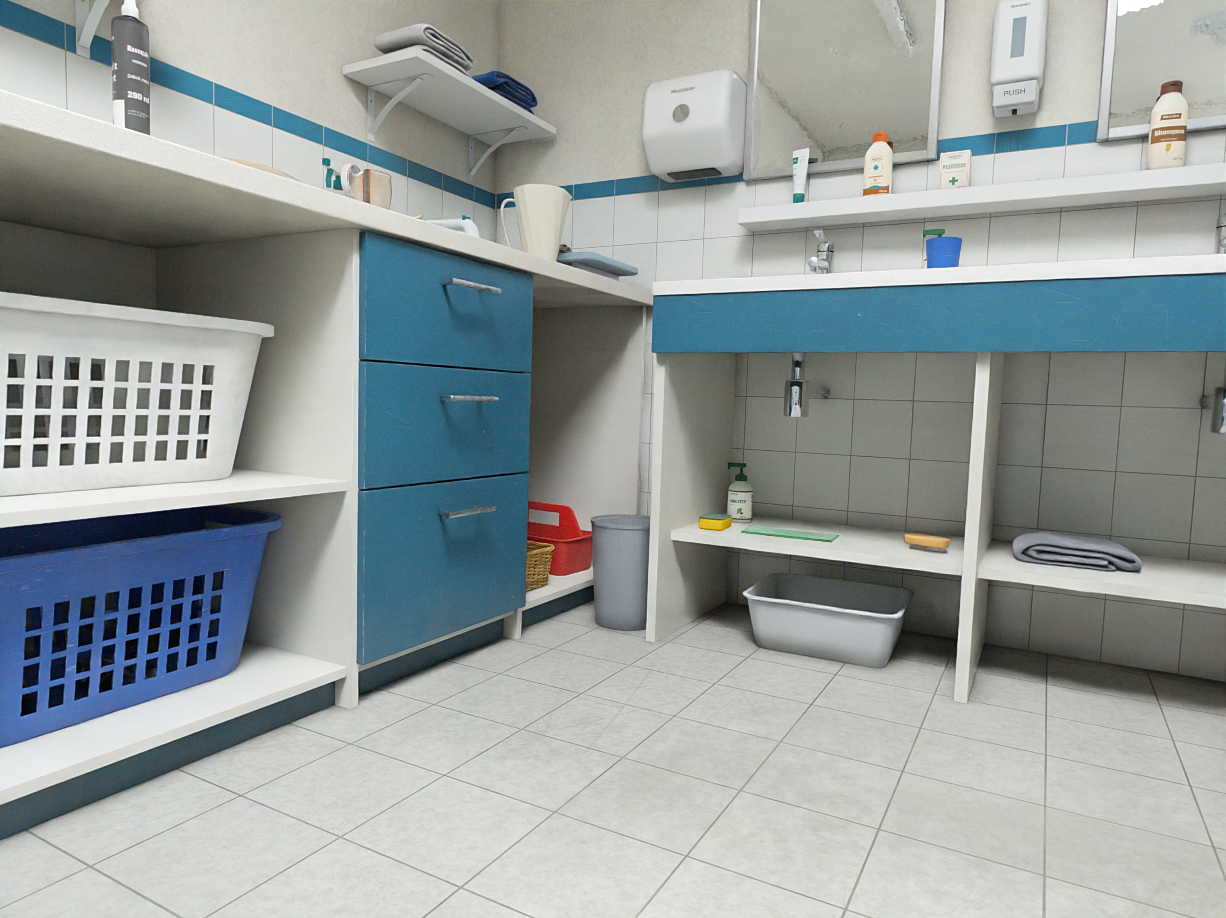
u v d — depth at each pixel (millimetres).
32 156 996
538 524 2330
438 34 2053
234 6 1769
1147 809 1157
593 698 1518
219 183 1109
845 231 2075
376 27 2131
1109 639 1833
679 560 1983
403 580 1499
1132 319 1368
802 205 2018
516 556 1818
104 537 1459
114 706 1190
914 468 2022
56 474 1115
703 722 1421
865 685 1638
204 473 1314
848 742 1356
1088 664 1824
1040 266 1427
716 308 1737
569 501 2495
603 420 2419
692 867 976
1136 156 1760
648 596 1886
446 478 1588
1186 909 924
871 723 1441
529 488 2567
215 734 1237
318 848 990
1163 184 1651
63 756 1048
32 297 1029
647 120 2155
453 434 1598
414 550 1520
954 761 1295
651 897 914
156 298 1647
